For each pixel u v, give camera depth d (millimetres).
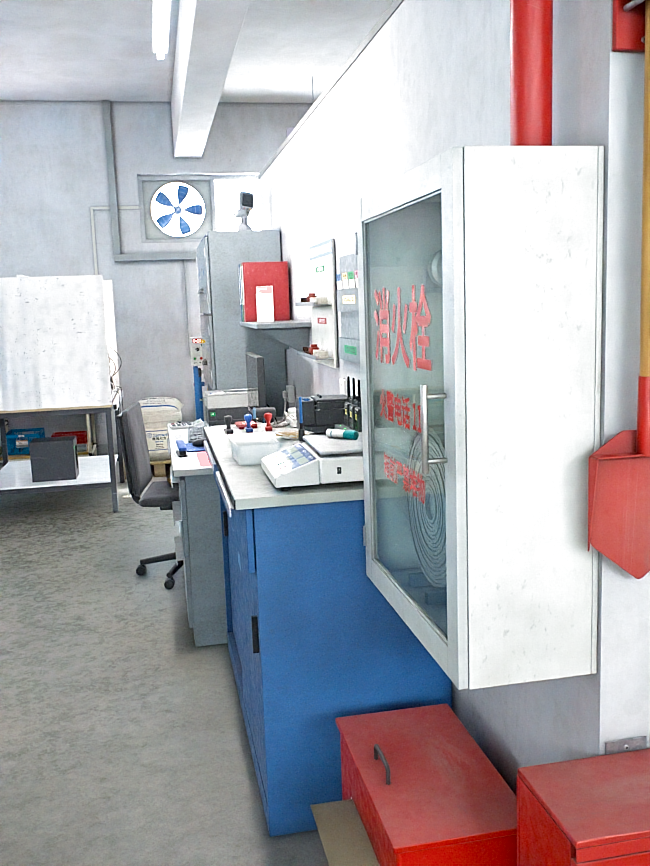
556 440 1416
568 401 1410
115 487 5831
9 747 2734
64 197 7741
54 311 5563
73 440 5872
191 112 6059
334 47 6312
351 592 2172
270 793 2208
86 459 6675
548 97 1425
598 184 1366
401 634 2217
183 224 8111
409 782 1753
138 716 2911
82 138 7699
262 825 2276
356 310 3012
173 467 3415
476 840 1577
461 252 1338
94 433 8062
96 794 2450
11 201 7657
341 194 3216
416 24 2232
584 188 1362
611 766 1464
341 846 1765
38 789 2487
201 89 5430
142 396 8134
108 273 7911
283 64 6711
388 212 1695
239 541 2322
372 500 1989
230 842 2209
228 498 2259
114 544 5062
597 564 1465
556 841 1333
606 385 1409
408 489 1691
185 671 3258
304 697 2188
